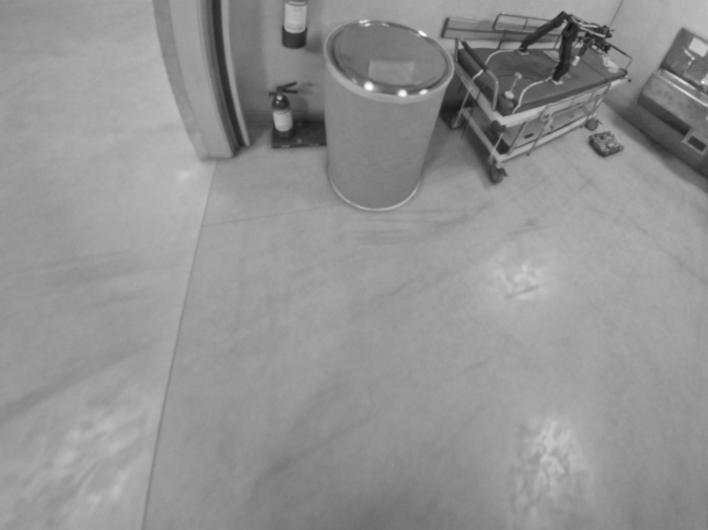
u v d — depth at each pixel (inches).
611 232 47.30
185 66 15.09
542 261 35.57
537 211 49.18
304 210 24.13
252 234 15.11
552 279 31.70
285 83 35.15
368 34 36.33
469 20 64.43
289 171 28.38
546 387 12.09
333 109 26.63
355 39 33.12
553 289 29.46
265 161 26.38
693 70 95.98
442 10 57.94
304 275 15.26
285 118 31.96
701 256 40.45
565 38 57.65
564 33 57.71
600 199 58.91
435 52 42.10
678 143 95.18
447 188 46.43
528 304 25.43
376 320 14.94
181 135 16.89
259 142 28.45
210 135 18.59
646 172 77.23
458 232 36.57
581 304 26.91
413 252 28.42
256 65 29.67
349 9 41.63
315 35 37.87
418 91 30.79
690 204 62.79
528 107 49.49
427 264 27.32
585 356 17.03
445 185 47.01
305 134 36.91
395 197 34.60
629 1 126.66
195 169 15.38
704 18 98.79
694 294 29.02
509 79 53.84
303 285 14.00
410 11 51.95
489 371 13.18
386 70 30.76
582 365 15.56
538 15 84.70
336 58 27.00
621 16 128.56
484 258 32.78
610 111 118.73
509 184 55.14
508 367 14.21
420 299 20.76
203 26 16.93
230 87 22.46
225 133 20.88
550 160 70.14
